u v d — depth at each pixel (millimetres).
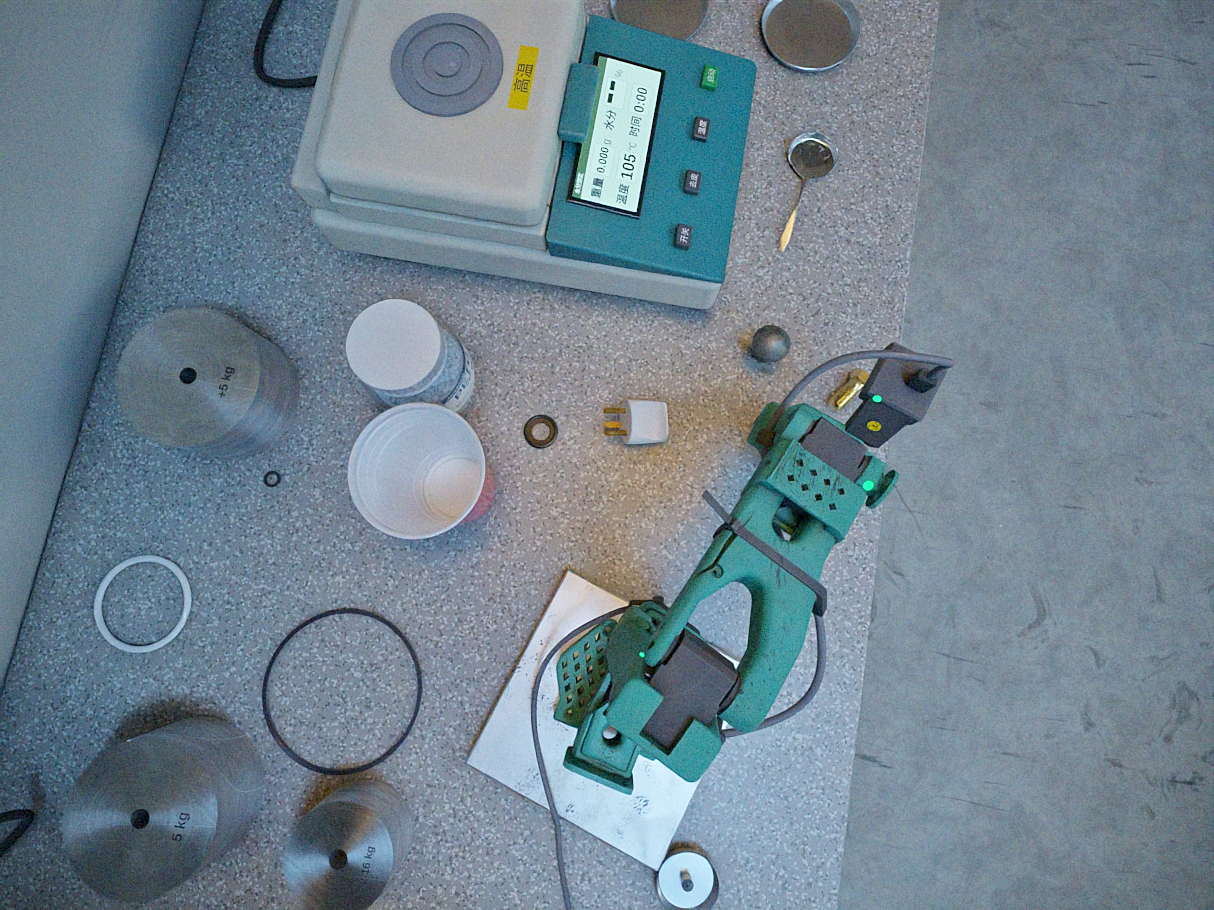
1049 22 1583
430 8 474
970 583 1390
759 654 300
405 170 456
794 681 542
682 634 304
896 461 1428
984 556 1398
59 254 528
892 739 1345
